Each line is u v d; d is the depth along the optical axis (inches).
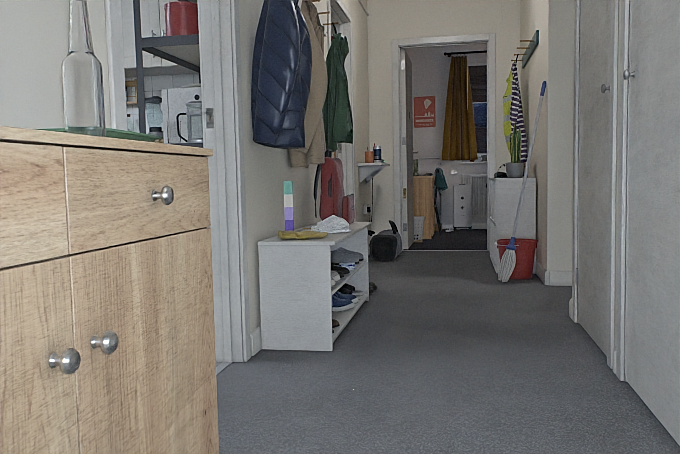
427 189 291.06
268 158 115.51
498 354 102.39
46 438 32.12
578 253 121.62
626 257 86.48
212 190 99.59
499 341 110.36
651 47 74.88
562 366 95.38
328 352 105.67
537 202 184.47
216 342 101.53
